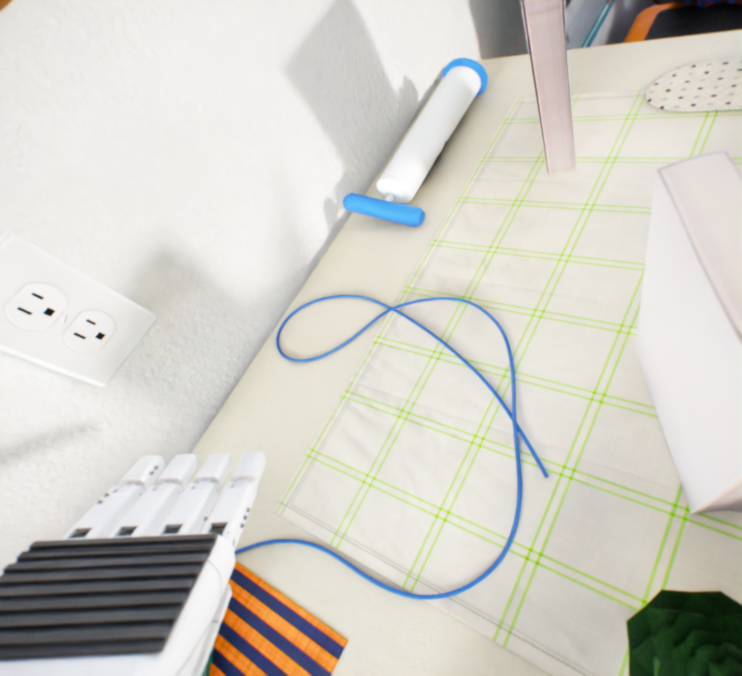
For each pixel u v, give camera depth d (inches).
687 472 10.39
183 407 17.76
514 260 16.66
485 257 17.23
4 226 11.84
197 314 17.11
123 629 5.59
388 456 14.71
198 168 15.56
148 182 14.39
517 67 22.34
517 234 17.20
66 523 15.34
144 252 14.90
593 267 15.29
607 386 13.21
